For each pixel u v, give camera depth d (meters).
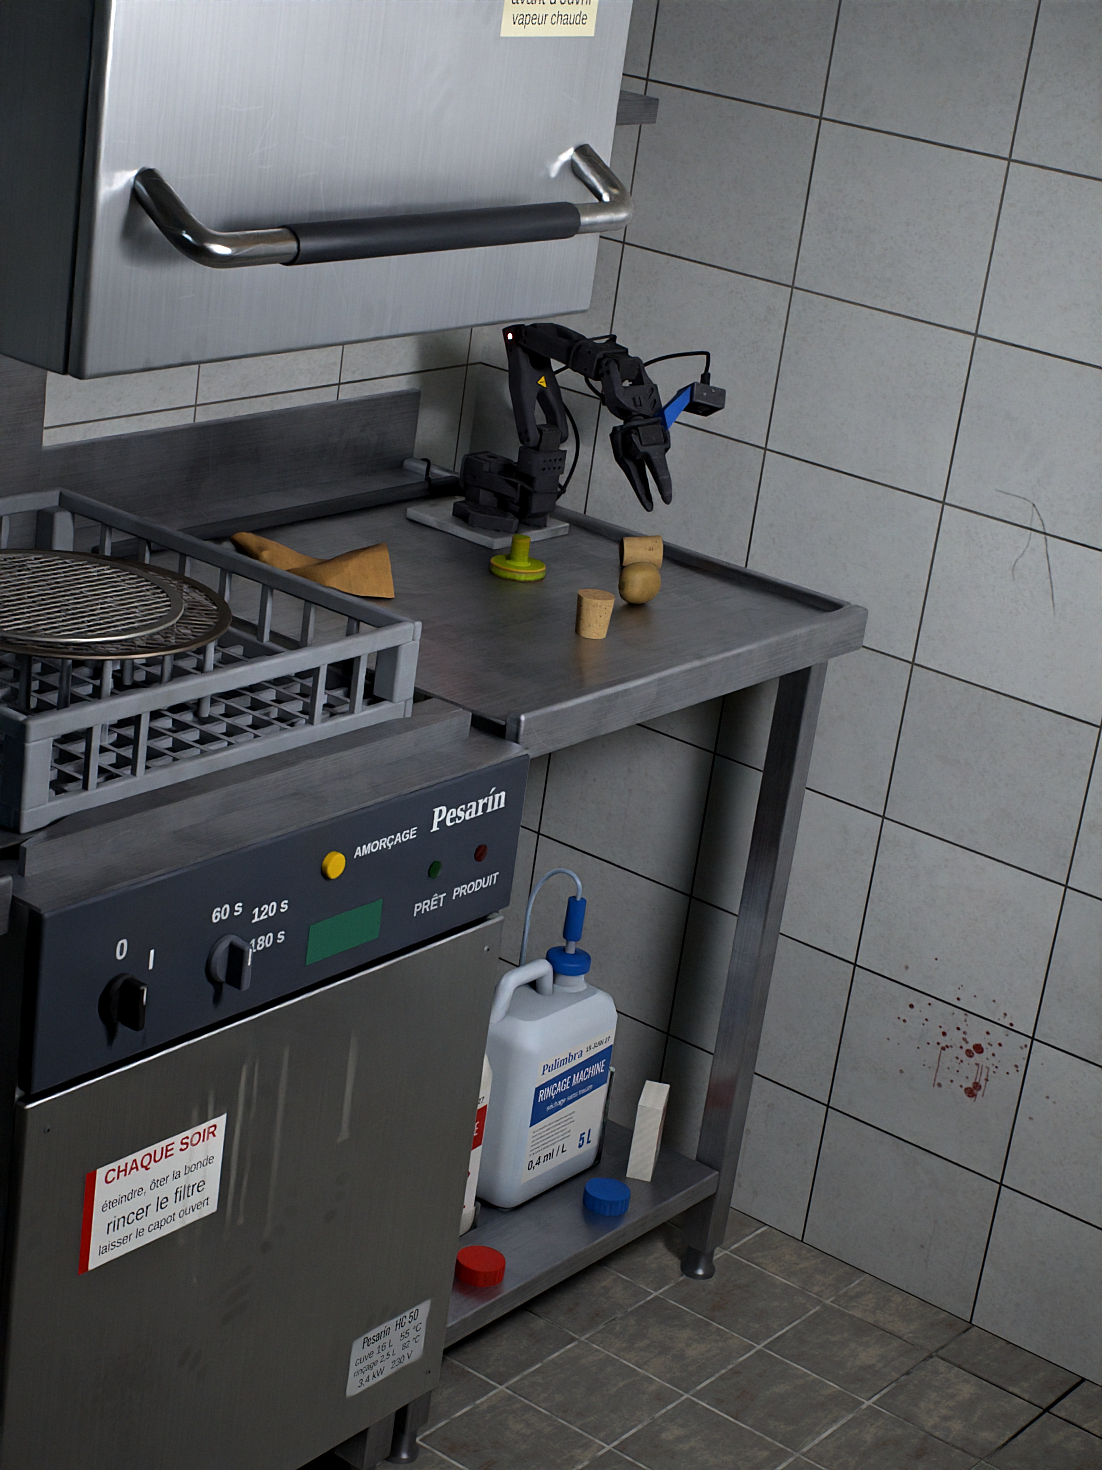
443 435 3.591
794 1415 3.205
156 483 3.175
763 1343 3.344
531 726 2.689
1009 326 3.128
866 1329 3.401
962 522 3.217
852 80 3.185
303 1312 2.666
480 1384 3.181
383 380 3.458
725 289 3.350
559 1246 3.179
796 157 3.251
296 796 2.471
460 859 2.621
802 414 3.320
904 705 3.317
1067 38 3.014
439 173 2.278
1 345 2.074
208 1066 2.420
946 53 3.106
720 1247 3.542
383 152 2.214
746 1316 3.393
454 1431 3.088
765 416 3.352
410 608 2.983
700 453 3.422
